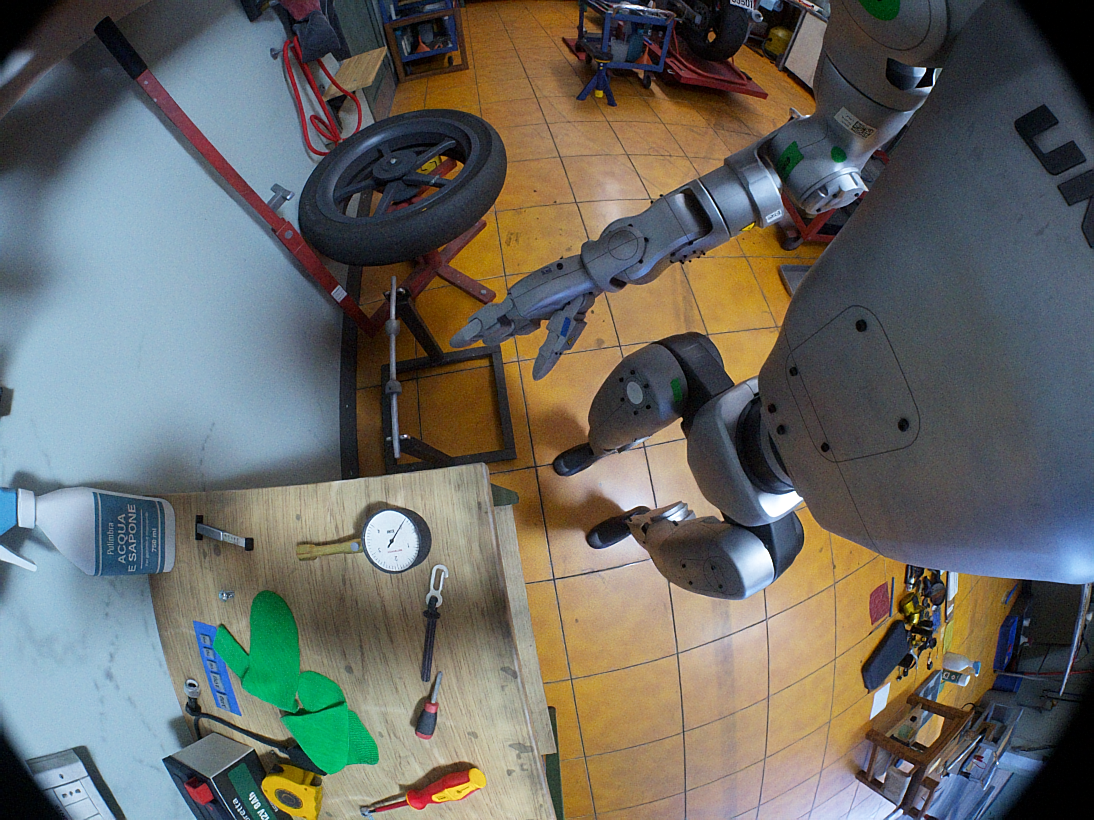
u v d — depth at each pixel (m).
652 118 1.539
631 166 1.396
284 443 0.679
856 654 0.771
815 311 0.137
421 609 0.258
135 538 0.201
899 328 0.086
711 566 0.340
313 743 0.192
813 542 0.927
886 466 0.109
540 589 0.930
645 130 1.496
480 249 1.255
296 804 0.146
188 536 0.267
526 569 0.948
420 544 0.246
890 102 0.073
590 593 0.924
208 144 0.332
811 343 0.144
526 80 1.680
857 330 0.108
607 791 0.697
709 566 0.343
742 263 1.236
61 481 0.144
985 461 0.053
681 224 0.243
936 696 0.541
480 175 0.709
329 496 0.285
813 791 0.554
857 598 0.845
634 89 1.652
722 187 0.217
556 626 0.897
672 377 0.356
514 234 1.273
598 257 0.284
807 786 0.576
